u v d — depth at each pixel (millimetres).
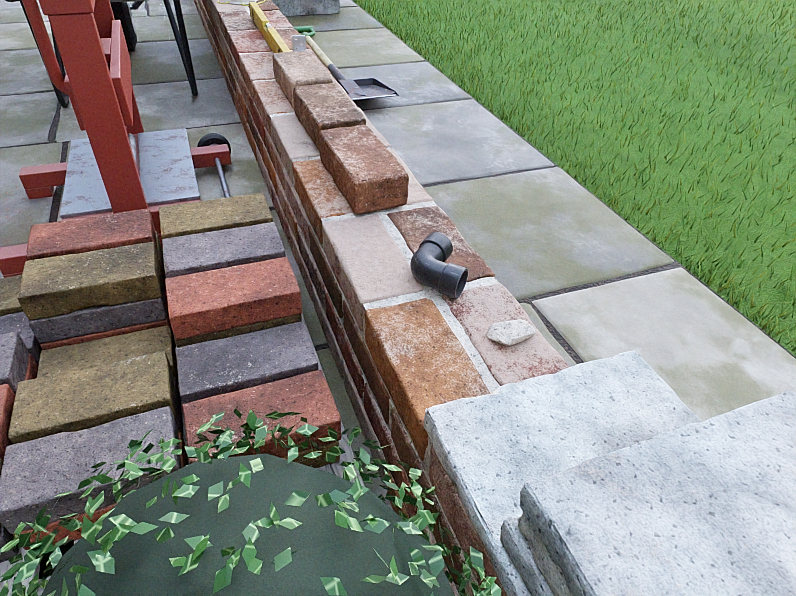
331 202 1013
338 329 1012
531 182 1725
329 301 1049
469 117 2101
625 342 1193
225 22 1892
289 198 1262
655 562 391
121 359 875
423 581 327
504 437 593
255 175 1691
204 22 2774
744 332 1231
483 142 1937
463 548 588
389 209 1015
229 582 248
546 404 629
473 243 1457
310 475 334
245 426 428
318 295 1139
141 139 1517
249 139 1831
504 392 640
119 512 312
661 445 466
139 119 1546
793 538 408
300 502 286
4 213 1478
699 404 1068
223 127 1946
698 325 1244
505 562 491
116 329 926
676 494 432
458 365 716
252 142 1764
